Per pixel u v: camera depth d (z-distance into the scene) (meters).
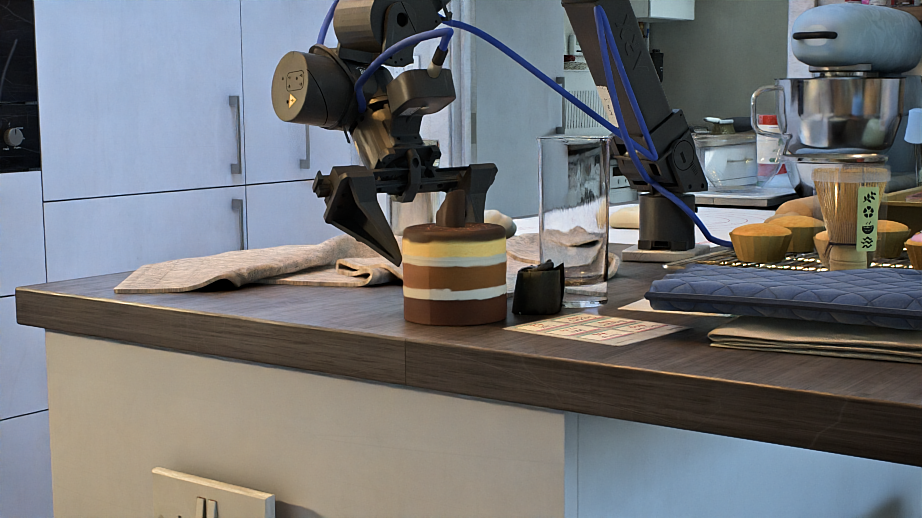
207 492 1.151
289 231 3.490
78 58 2.927
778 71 5.780
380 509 1.069
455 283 1.057
